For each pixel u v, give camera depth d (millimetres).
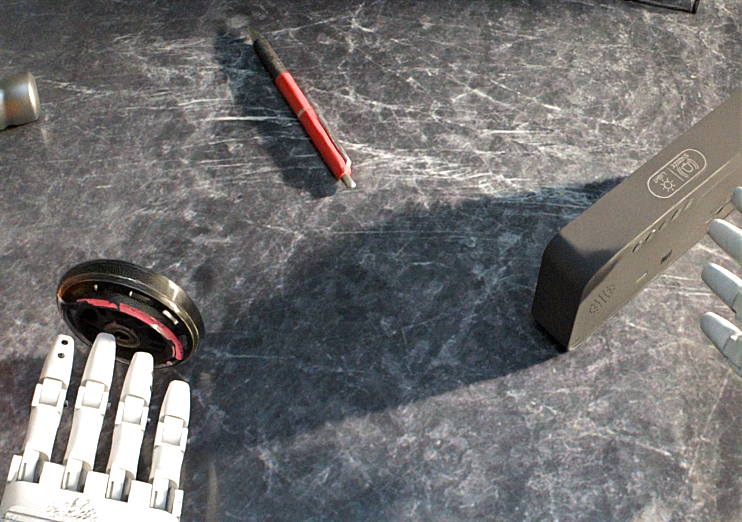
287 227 654
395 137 677
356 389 620
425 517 596
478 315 636
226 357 626
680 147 587
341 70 695
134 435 538
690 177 580
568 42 706
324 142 663
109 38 705
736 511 598
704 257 652
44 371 544
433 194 663
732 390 623
